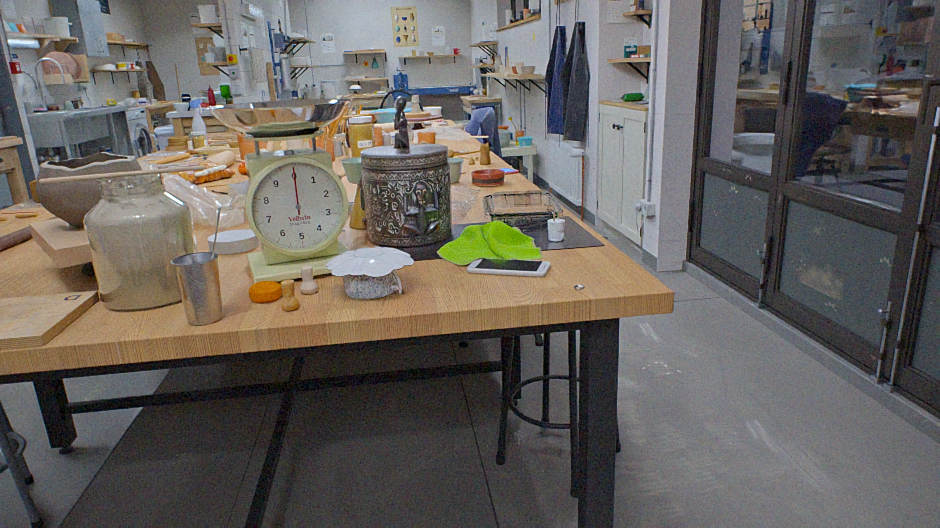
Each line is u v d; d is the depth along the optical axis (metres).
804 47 2.471
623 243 4.170
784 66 2.582
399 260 1.094
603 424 1.227
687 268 3.533
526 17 6.376
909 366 2.073
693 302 3.129
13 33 5.638
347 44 9.888
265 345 0.996
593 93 4.429
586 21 4.456
